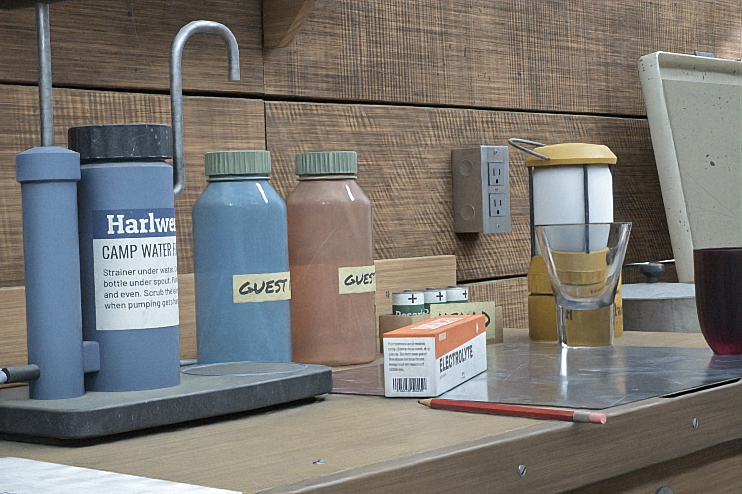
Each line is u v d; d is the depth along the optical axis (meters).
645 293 1.872
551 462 1.024
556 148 1.686
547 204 1.692
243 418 1.131
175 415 1.068
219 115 1.641
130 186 1.097
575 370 1.370
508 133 2.070
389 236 1.866
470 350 1.332
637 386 1.235
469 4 2.005
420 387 1.209
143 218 1.101
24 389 1.136
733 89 2.124
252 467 0.909
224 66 1.647
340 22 1.801
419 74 1.919
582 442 1.055
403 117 1.891
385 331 1.605
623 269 2.306
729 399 1.230
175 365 1.125
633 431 1.110
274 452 0.964
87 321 1.107
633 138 2.333
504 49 2.067
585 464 1.058
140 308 1.100
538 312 1.700
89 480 0.860
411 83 1.906
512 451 0.988
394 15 1.881
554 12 2.166
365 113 1.833
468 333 1.327
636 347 1.567
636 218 2.337
